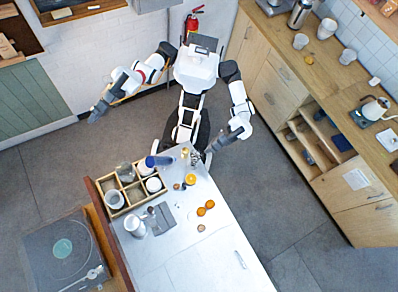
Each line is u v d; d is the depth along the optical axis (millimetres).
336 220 2407
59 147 2491
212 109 2873
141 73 1272
